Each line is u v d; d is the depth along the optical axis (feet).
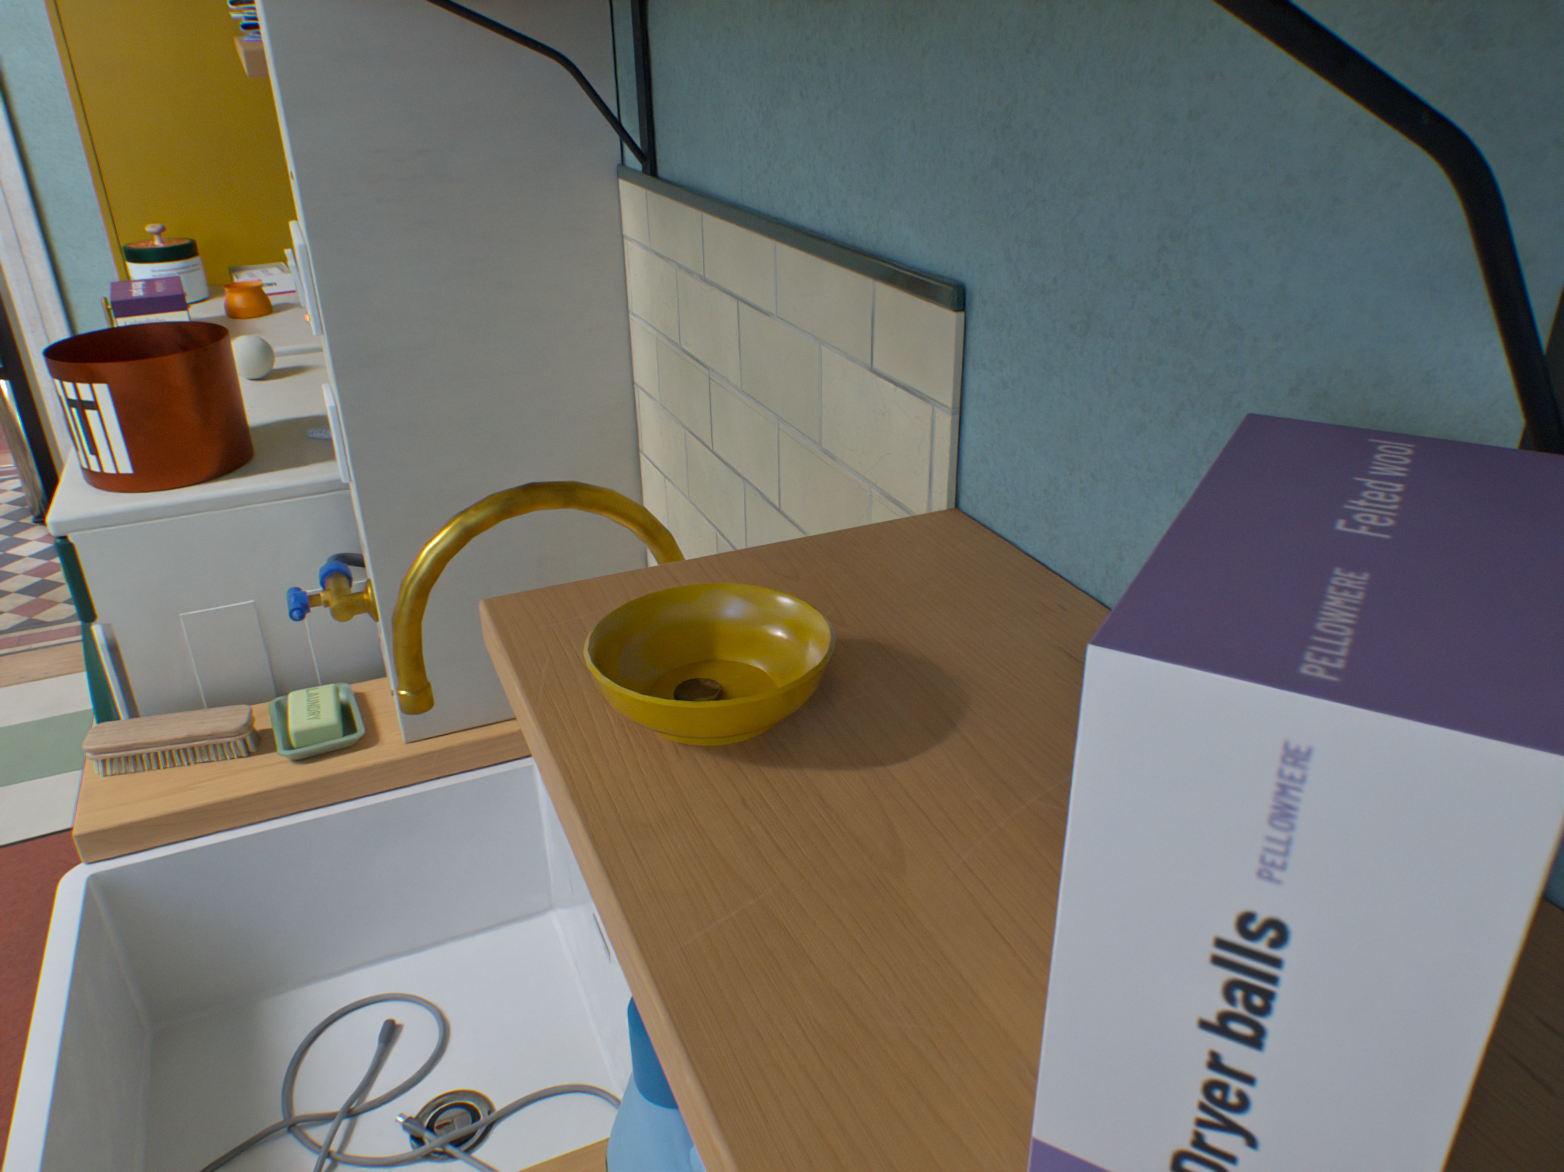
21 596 12.037
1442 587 0.735
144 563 4.265
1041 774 1.397
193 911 4.011
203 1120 3.769
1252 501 0.867
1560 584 0.736
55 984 3.371
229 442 4.404
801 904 1.200
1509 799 0.591
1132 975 0.758
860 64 2.185
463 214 3.568
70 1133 3.099
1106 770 0.706
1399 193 1.202
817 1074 1.008
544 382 3.882
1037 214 1.773
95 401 4.101
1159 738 0.679
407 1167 3.602
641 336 3.808
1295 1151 0.747
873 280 2.249
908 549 1.985
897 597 1.824
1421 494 0.874
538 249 3.700
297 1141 3.692
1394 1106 0.697
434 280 3.611
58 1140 2.999
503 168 3.561
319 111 3.303
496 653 1.744
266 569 4.452
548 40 3.467
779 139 2.584
